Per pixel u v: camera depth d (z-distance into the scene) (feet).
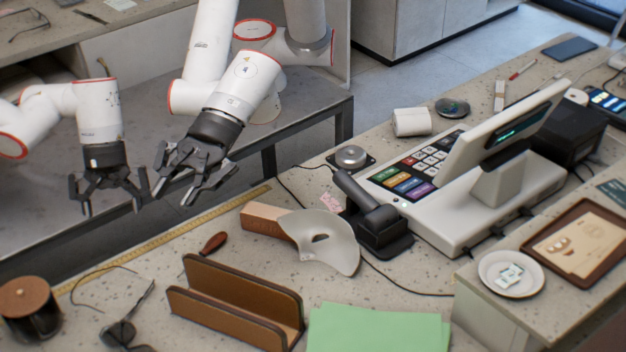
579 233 4.228
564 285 3.927
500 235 4.907
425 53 11.838
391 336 4.124
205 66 4.263
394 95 10.845
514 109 4.359
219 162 3.693
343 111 6.284
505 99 6.244
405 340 4.100
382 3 10.728
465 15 11.724
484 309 3.973
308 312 4.403
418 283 4.575
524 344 3.831
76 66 7.872
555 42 7.031
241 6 10.275
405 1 10.500
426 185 5.080
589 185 4.592
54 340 4.269
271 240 4.909
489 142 4.347
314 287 4.564
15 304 4.071
